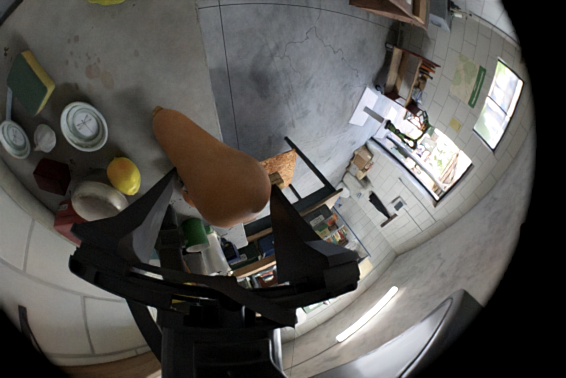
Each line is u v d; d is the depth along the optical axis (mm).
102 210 220
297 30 1117
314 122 1887
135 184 255
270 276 2478
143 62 201
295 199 3144
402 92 1896
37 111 123
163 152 309
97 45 152
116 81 197
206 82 262
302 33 1147
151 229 83
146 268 59
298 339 1432
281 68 1293
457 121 992
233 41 1024
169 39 197
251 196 107
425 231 1607
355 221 3310
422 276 831
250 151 1754
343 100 1869
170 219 378
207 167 110
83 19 117
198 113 290
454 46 675
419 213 1817
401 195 2283
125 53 180
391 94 1902
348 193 3618
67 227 213
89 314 157
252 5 896
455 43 636
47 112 152
